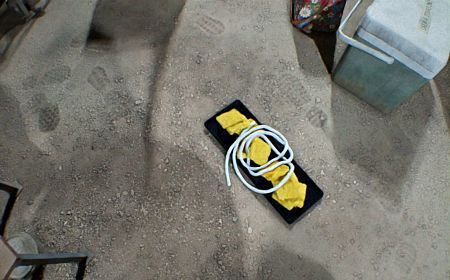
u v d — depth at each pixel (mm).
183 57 1177
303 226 991
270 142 1056
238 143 1031
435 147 1112
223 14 1260
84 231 951
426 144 1113
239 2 1288
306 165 1059
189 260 940
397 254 975
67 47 1176
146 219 973
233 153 1025
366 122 1127
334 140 1095
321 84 1169
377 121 1131
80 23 1220
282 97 1141
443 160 1097
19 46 1175
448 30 825
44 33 1200
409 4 845
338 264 957
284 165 986
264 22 1257
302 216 1001
